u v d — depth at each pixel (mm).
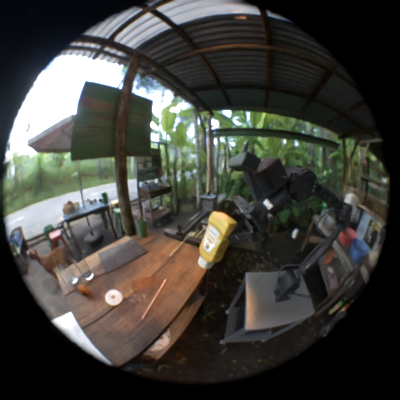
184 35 314
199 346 385
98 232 1808
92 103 378
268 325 209
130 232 702
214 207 1291
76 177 6504
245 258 1559
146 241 671
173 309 274
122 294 290
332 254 650
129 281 365
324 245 274
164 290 356
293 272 329
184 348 357
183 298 326
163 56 580
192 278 427
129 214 687
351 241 363
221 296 975
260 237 217
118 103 505
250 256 1586
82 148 417
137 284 360
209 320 684
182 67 778
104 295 251
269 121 2261
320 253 269
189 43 410
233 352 269
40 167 3136
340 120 565
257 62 533
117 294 276
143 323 194
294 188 198
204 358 239
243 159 178
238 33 245
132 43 306
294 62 306
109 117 516
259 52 392
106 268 392
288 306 265
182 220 2870
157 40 347
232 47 385
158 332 172
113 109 520
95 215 2741
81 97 295
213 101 1582
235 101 1455
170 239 712
